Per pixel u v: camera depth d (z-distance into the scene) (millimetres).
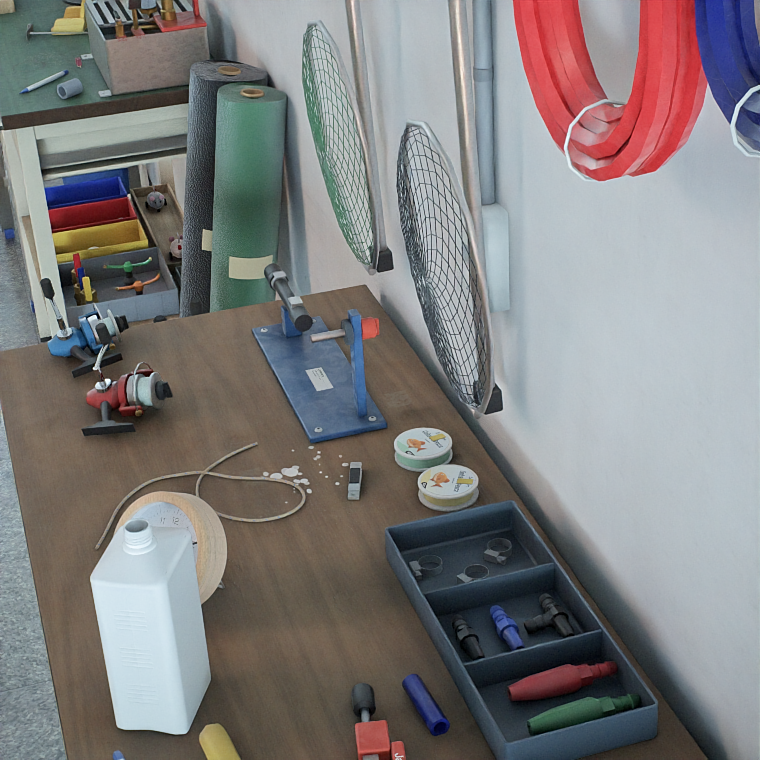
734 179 1168
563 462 1658
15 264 4512
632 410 1446
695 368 1297
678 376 1333
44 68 3160
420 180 1974
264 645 1552
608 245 1426
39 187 3020
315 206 2604
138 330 2184
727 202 1186
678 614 1434
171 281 3375
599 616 1563
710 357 1266
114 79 2964
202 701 1483
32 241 3745
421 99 1902
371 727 1406
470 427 1970
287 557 1682
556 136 1242
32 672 2878
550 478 1709
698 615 1390
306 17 2404
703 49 1004
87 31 3381
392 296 2223
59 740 2711
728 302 1216
